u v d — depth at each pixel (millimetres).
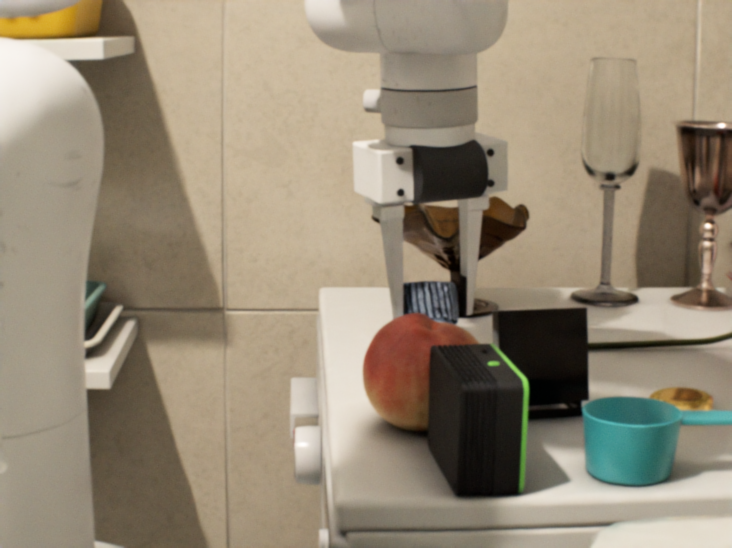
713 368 1016
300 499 1420
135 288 1364
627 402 798
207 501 1415
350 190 1356
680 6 1336
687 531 669
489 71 1339
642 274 1391
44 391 510
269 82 1329
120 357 1227
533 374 875
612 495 741
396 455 808
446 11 849
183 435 1398
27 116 476
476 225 1022
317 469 1003
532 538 741
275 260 1366
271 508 1420
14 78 478
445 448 763
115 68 1317
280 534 1427
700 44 1344
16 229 484
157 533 1419
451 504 735
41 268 498
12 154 474
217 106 1331
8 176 474
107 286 1361
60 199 497
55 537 524
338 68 1330
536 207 1370
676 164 1369
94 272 1358
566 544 743
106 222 1348
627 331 1139
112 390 1384
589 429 760
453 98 957
